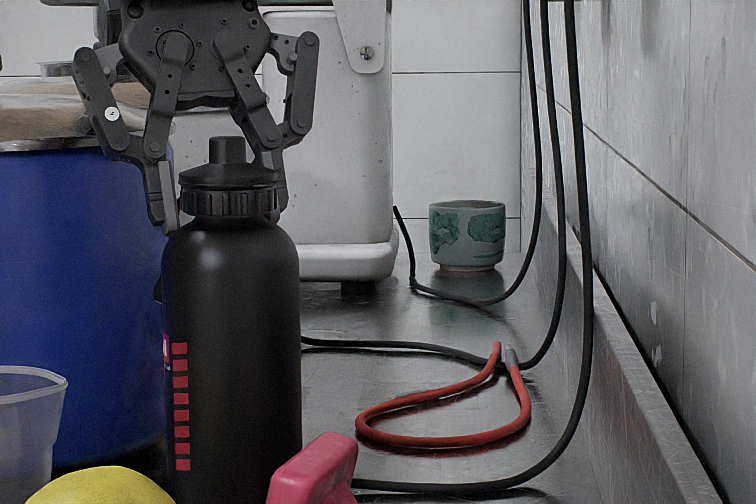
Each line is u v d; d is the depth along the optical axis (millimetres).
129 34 833
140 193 925
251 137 858
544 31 1160
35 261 875
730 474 644
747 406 606
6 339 874
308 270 1550
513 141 2650
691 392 749
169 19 840
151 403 948
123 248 914
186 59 838
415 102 2648
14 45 2667
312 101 851
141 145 826
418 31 2630
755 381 590
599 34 1215
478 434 1008
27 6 2656
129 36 832
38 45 2665
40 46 2665
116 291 912
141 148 826
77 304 892
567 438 929
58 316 886
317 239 1586
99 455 914
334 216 1581
